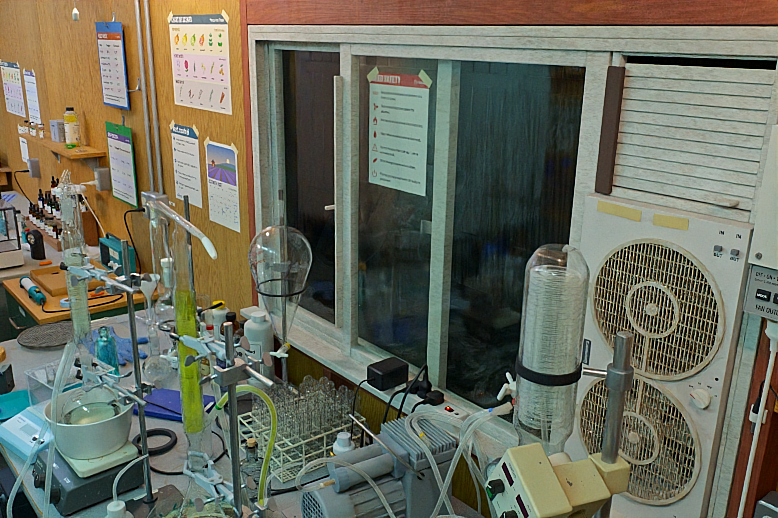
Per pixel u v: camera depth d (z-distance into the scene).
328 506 1.384
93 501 1.581
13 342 2.419
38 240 3.192
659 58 3.745
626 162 1.239
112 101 2.931
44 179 4.035
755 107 1.059
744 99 1.071
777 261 0.979
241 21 2.095
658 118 1.181
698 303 1.160
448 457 1.488
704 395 1.150
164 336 2.483
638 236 1.199
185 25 2.370
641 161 1.218
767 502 1.147
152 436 1.874
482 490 1.789
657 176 1.200
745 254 1.068
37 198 4.227
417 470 1.450
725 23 1.052
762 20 1.012
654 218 1.170
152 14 2.552
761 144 1.063
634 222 1.200
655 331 1.226
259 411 1.837
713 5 1.060
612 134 1.226
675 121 1.159
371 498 1.430
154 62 2.613
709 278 1.110
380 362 1.760
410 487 1.457
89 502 1.575
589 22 1.223
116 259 2.985
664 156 1.184
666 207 1.185
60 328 2.497
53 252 3.339
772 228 0.976
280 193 1.893
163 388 2.087
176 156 2.613
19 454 1.755
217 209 2.435
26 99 4.020
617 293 1.245
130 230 3.123
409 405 1.716
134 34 2.706
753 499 1.152
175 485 1.673
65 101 3.490
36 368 2.237
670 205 1.181
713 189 1.130
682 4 1.095
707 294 1.145
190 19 2.335
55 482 1.581
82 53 3.182
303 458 1.708
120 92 2.846
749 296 1.028
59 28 3.361
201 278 2.641
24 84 3.995
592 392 1.326
